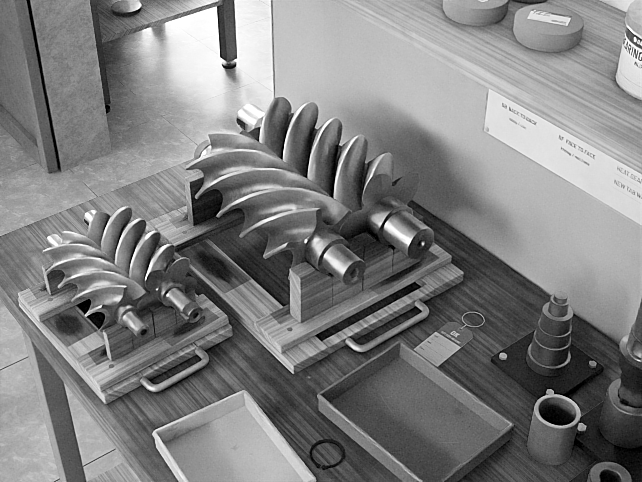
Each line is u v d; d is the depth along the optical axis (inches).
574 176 53.12
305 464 48.68
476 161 59.52
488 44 43.66
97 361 52.38
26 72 115.24
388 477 48.08
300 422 50.80
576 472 48.31
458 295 58.47
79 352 53.67
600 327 56.32
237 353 54.67
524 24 43.13
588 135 38.53
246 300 57.02
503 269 60.34
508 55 42.87
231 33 142.68
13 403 94.57
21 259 60.93
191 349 53.99
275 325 54.60
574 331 56.10
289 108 60.95
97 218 55.37
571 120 38.95
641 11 39.40
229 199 57.80
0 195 121.04
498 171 58.26
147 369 52.76
